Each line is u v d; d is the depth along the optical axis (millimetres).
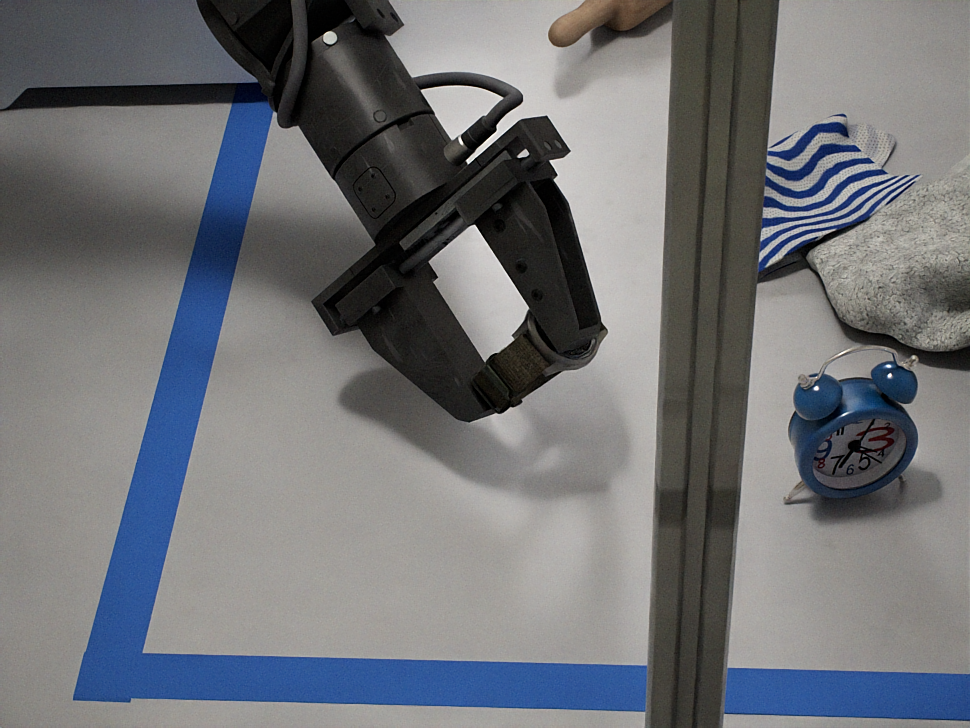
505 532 1030
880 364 1002
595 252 1181
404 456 1069
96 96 1299
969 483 1047
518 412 1090
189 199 1224
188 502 1050
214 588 1009
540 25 1343
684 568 536
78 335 1141
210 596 1005
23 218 1214
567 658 973
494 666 970
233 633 988
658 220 1200
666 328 478
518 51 1323
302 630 989
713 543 523
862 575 1005
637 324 1137
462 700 956
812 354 1117
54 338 1140
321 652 979
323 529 1034
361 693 961
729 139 448
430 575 1011
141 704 960
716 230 464
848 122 1262
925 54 1311
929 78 1293
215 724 950
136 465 1069
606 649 976
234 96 1295
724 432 498
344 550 1024
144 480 1061
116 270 1179
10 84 1276
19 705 961
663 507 515
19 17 1243
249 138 1264
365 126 1009
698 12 422
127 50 1260
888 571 1007
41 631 992
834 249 1143
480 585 1006
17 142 1267
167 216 1213
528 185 986
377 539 1029
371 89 1013
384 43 1032
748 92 434
